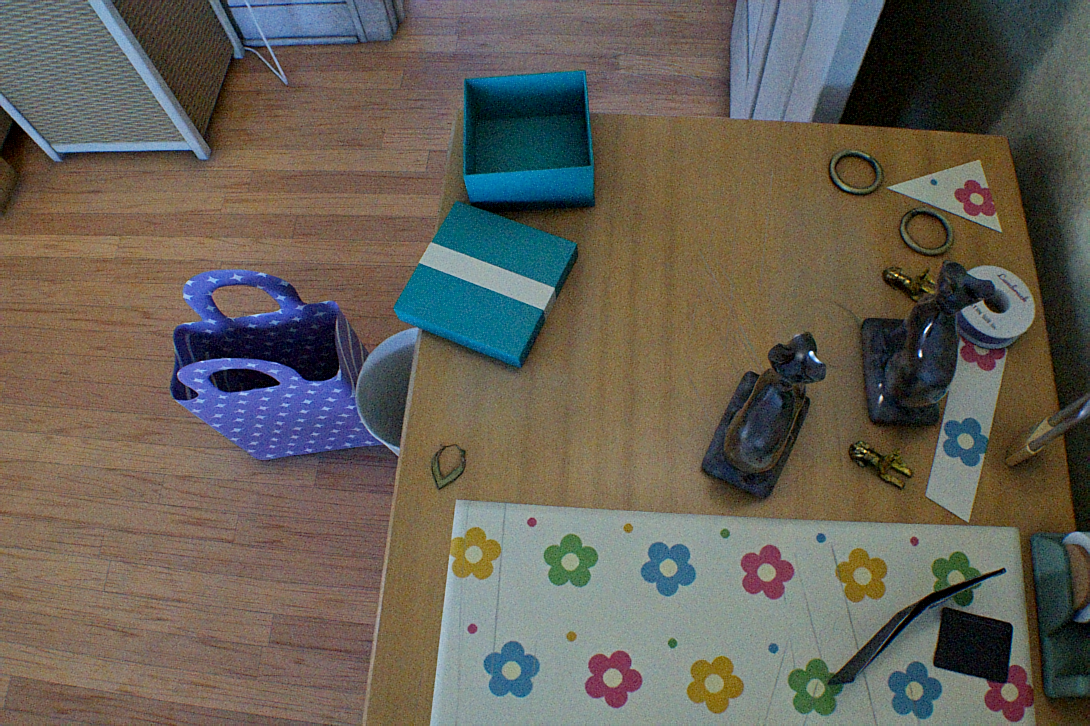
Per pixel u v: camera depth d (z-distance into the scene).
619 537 0.612
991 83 0.853
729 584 0.593
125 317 1.590
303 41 1.840
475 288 0.678
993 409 0.632
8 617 1.359
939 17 1.006
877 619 0.575
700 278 0.694
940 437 0.626
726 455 0.586
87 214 1.701
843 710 0.552
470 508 0.628
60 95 1.554
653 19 1.818
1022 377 0.642
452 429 0.654
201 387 1.119
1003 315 0.640
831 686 0.559
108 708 1.290
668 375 0.661
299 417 1.281
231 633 1.333
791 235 0.706
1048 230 0.726
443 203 0.740
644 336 0.676
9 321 1.606
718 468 0.616
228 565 1.380
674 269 0.699
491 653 0.584
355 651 1.312
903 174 0.726
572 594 0.597
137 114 1.605
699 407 0.649
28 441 1.494
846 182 0.725
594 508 0.622
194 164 1.733
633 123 0.764
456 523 0.624
